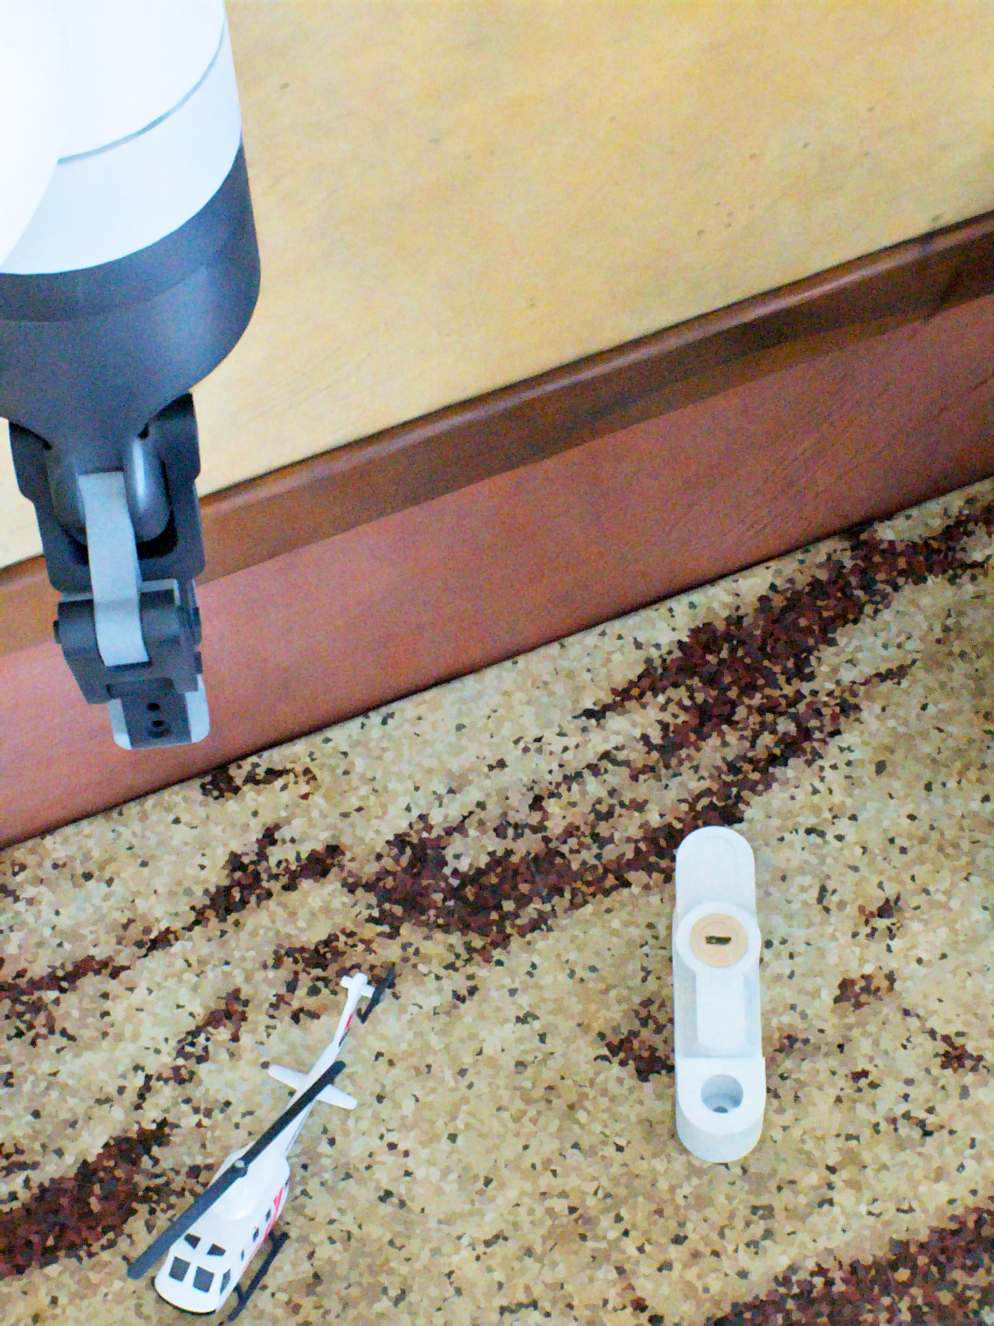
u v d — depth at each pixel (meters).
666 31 0.971
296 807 1.158
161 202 0.762
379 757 1.166
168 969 1.132
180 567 0.857
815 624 1.187
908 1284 1.080
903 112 1.042
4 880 1.147
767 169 1.038
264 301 0.994
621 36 0.965
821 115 1.027
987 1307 1.077
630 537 1.161
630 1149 1.102
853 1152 1.100
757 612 1.189
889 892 1.141
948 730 1.168
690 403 1.104
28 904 1.143
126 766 1.151
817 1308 1.077
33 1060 1.118
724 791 1.159
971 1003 1.123
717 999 1.097
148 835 1.154
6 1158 1.103
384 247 0.996
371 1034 1.121
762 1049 1.117
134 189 0.756
